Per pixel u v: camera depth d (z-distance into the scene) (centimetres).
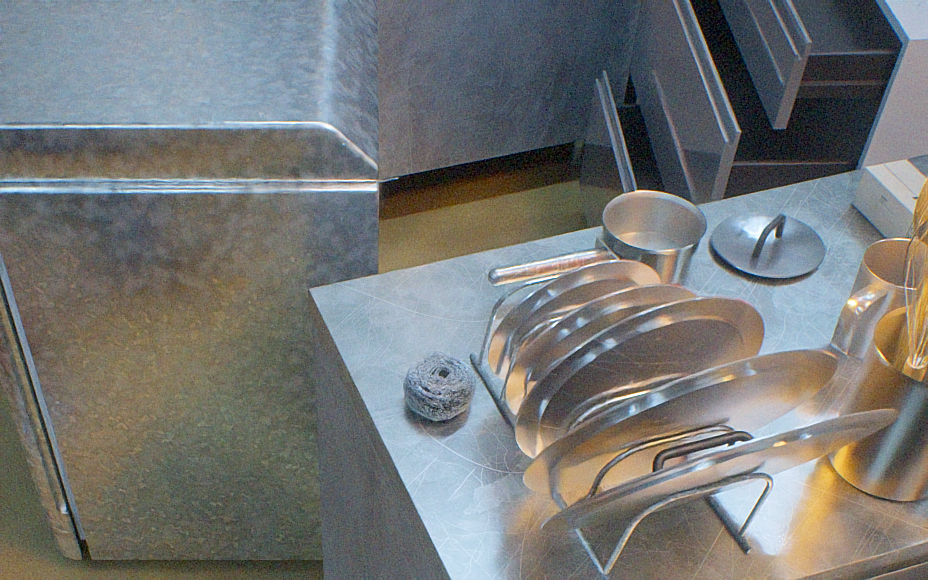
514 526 118.3
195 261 171.9
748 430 115.3
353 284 144.9
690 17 228.7
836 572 115.0
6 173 162.7
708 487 103.8
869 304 125.4
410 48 270.5
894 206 146.9
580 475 112.2
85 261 172.2
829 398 130.2
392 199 313.3
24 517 239.1
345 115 161.9
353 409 136.7
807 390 107.3
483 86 284.2
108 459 204.6
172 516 216.2
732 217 151.6
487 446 125.9
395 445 126.2
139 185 163.5
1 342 184.6
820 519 118.5
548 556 115.6
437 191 315.6
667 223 148.3
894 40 204.9
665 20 242.2
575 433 99.2
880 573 118.2
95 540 221.8
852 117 244.8
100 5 179.6
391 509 130.7
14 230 168.2
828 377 106.7
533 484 111.9
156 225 167.2
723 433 113.3
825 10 212.7
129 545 222.8
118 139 158.4
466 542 117.0
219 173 162.2
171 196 163.5
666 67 241.2
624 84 297.0
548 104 294.1
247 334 182.5
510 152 300.9
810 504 119.8
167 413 195.8
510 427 127.8
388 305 142.1
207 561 230.9
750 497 120.6
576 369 106.0
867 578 118.1
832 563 114.7
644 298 111.7
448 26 269.4
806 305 141.1
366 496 141.8
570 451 102.8
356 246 169.6
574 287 116.9
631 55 272.8
